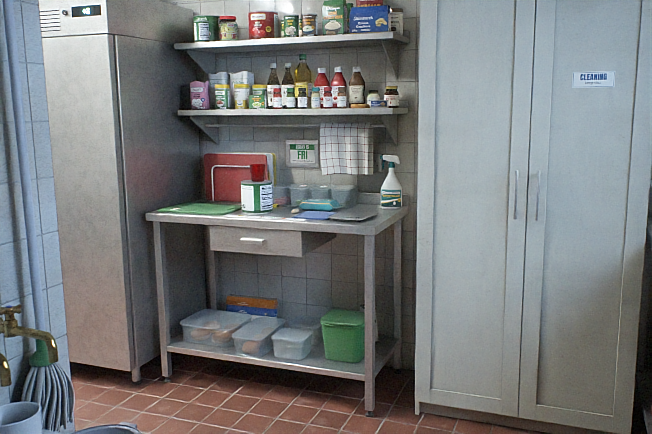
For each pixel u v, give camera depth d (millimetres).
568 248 2548
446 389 2833
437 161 2681
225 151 3602
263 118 3482
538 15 2440
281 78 3405
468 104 2597
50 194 1751
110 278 3099
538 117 2500
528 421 2766
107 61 2897
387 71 3192
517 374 2698
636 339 2504
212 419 2896
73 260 3165
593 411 2617
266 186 3053
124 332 3122
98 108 2958
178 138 3431
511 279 2642
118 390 3205
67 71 2988
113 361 3179
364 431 2775
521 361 2683
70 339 3259
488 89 2559
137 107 3095
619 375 2550
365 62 3225
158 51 3228
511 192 2584
